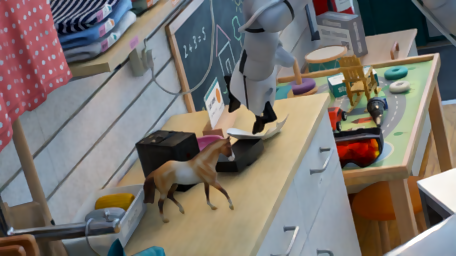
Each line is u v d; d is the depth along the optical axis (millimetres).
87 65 2245
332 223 2976
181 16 3368
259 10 2351
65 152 2618
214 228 2459
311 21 4859
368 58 4419
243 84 2544
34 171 2265
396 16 5768
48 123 2561
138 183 2806
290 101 3080
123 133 2923
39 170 2496
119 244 2014
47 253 2205
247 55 2463
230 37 3771
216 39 3641
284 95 3664
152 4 2550
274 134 2800
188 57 3391
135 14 2520
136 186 2633
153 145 2685
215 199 2601
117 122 2899
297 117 2955
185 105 3347
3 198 2342
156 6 2556
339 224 3041
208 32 3580
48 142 2558
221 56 3664
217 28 3664
